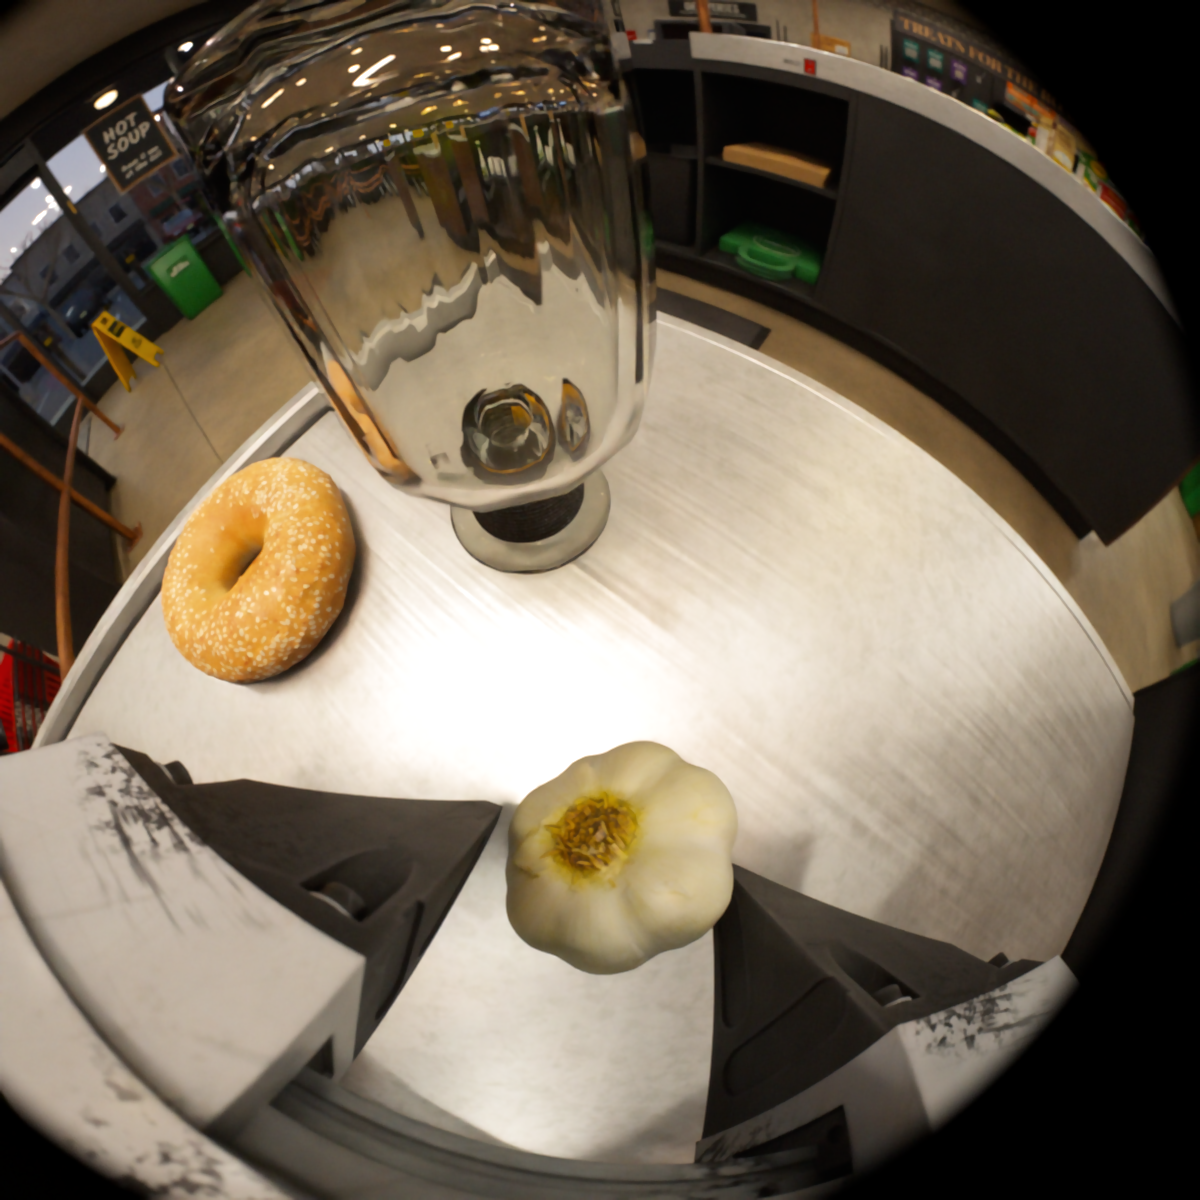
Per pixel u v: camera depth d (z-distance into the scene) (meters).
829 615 0.092
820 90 0.286
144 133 1.234
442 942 0.077
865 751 0.072
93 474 1.356
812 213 0.887
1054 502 0.415
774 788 0.077
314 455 0.168
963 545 0.082
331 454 0.165
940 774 0.059
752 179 0.927
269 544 0.117
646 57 0.479
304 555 0.113
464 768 0.099
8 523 0.602
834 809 0.069
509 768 0.097
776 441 0.120
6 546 0.616
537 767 0.096
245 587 0.111
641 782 0.066
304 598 0.111
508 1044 0.057
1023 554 0.072
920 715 0.069
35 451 0.938
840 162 0.620
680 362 0.146
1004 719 0.054
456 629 0.118
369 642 0.122
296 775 0.107
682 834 0.054
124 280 1.971
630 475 0.127
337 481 0.157
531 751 0.098
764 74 0.344
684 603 0.105
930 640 0.077
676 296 1.076
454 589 0.123
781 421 0.123
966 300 0.401
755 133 0.746
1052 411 0.305
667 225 1.018
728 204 0.921
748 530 0.109
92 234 1.500
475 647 0.114
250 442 0.171
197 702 0.127
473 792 0.096
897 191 0.362
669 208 0.953
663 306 1.061
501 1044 0.058
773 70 0.318
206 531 0.129
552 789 0.076
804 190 0.831
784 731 0.083
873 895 0.052
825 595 0.094
